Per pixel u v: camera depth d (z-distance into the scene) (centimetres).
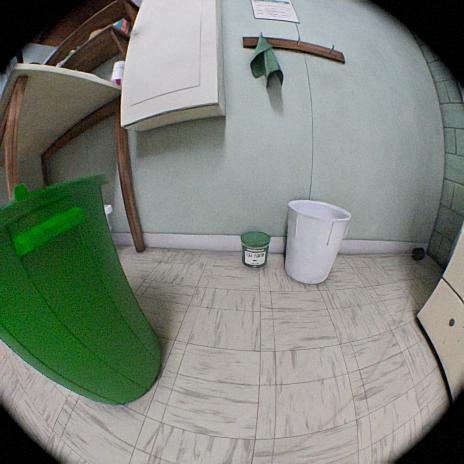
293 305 46.2
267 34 28.2
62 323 9.1
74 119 43.3
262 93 45.7
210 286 56.8
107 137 59.5
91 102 37.1
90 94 30.8
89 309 13.2
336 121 45.1
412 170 42.0
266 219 70.3
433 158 31.0
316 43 25.6
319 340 33.2
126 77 32.9
